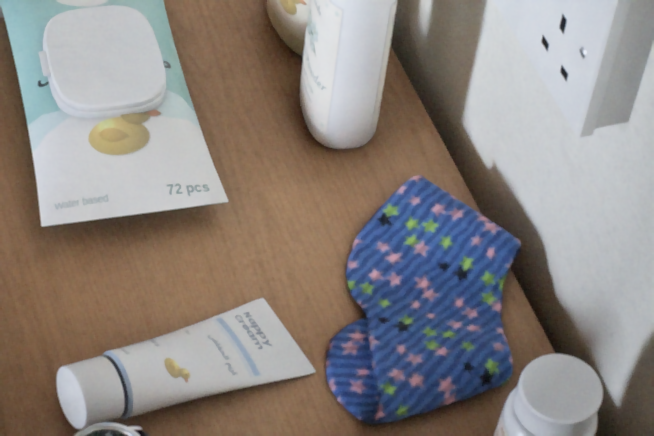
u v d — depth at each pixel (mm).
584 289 853
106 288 877
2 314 860
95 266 888
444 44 994
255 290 880
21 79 965
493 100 935
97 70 937
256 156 954
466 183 995
